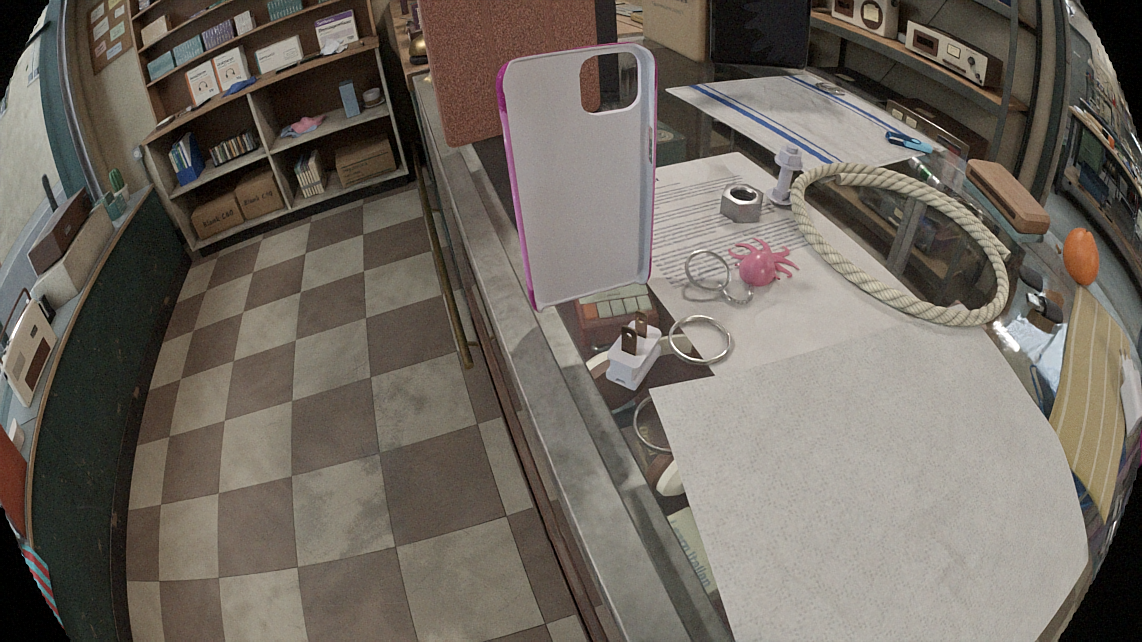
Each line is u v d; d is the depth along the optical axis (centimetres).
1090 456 14.1
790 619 14.9
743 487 19.7
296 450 130.5
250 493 118.6
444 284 155.0
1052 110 88.1
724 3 58.8
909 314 26.2
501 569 103.7
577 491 21.5
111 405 119.8
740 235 33.3
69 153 141.2
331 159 249.4
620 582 20.0
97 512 88.3
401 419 138.1
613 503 20.9
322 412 141.1
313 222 229.5
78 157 147.2
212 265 213.2
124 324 142.4
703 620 18.0
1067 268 26.3
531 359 27.6
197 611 86.6
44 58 88.0
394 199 235.9
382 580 101.3
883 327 25.7
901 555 15.7
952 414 20.3
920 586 14.2
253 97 183.7
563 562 62.1
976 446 18.5
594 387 28.5
